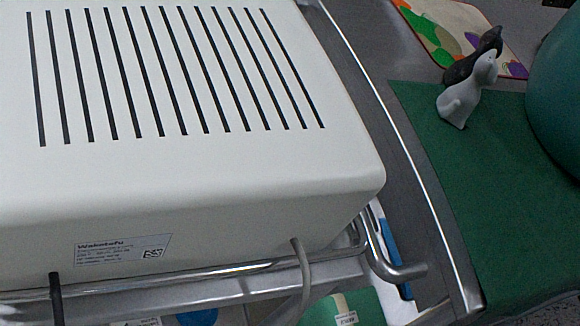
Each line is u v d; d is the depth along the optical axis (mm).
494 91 526
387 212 501
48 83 350
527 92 494
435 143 461
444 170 444
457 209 421
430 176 439
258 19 401
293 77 369
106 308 426
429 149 456
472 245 402
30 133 328
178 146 329
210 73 364
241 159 327
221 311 784
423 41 550
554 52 425
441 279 412
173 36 380
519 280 383
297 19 407
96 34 377
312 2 580
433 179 438
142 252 372
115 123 336
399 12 580
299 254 384
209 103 349
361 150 339
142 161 322
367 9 570
